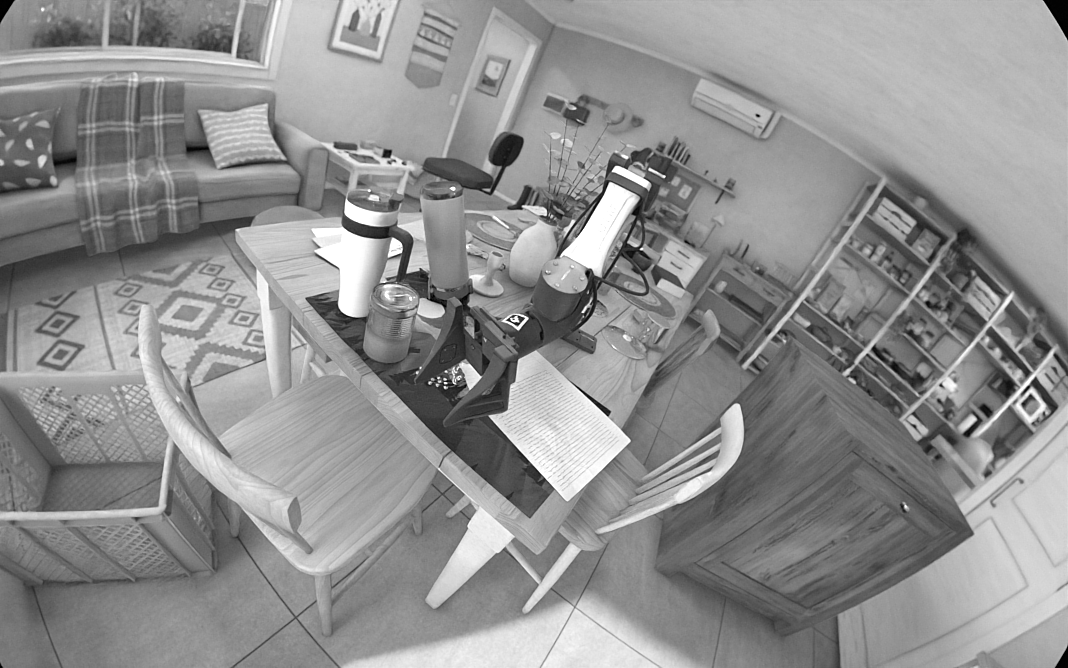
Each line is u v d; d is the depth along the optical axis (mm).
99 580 477
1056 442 606
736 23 1768
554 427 579
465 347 470
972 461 1909
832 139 2592
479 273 922
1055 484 544
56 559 361
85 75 909
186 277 1379
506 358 361
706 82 2893
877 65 1221
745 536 994
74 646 335
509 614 929
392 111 2869
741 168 3183
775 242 3242
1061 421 607
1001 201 1240
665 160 2684
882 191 2331
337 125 2540
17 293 779
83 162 989
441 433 482
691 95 3170
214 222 1812
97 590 460
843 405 898
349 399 805
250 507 291
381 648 728
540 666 829
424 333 636
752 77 2483
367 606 799
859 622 1096
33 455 490
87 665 328
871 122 1824
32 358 694
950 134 1209
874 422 933
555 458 527
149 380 290
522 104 4164
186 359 1086
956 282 2030
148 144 1235
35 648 261
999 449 2249
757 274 3108
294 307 566
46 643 289
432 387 543
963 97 893
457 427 502
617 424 652
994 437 2278
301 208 1756
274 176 1710
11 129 580
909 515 719
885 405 3009
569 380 702
